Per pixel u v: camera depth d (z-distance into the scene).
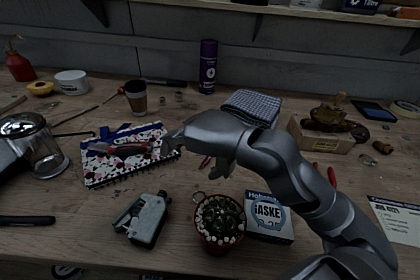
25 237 0.325
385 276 0.166
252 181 0.453
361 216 0.233
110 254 0.315
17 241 0.319
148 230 0.317
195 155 0.506
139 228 0.319
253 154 0.225
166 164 0.475
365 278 0.145
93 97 0.699
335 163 0.521
